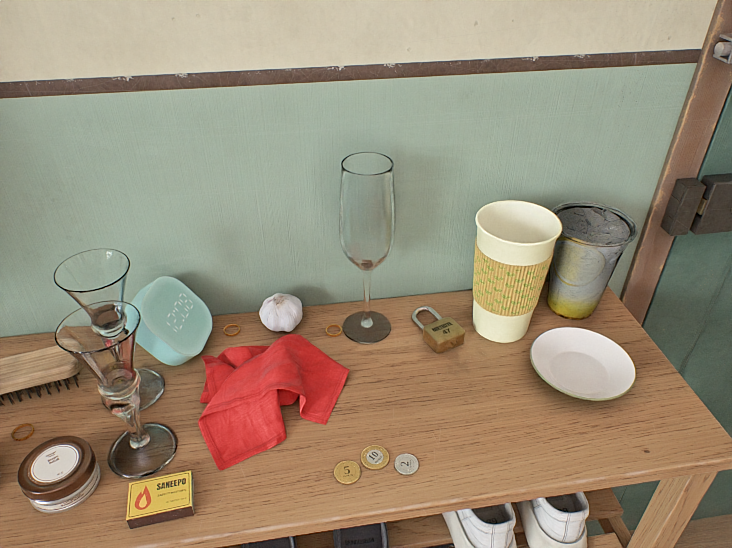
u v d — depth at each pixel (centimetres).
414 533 73.9
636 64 62.2
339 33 55.5
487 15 56.7
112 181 60.4
